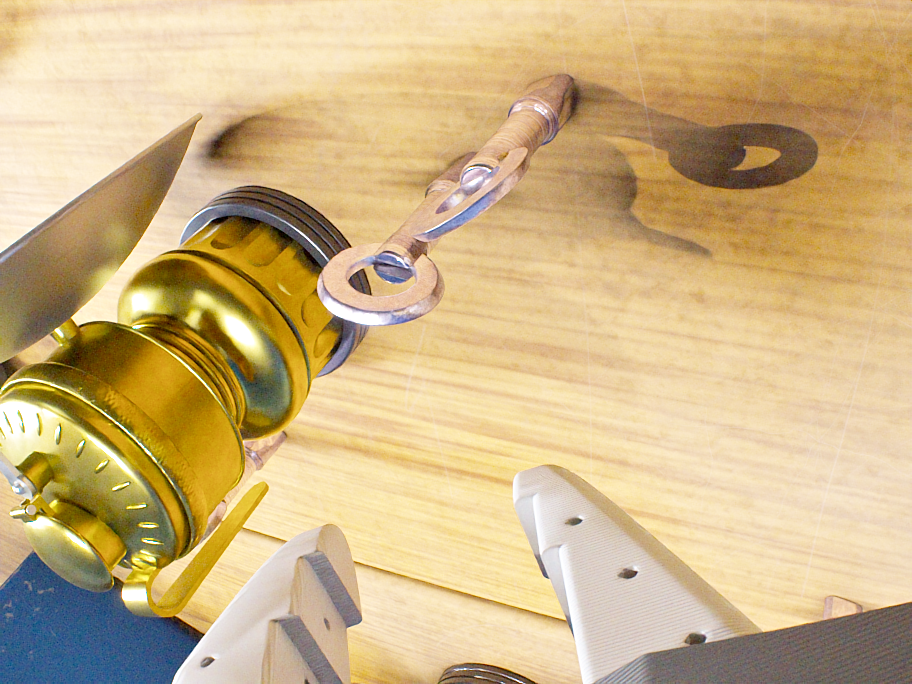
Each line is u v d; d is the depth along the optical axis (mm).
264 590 89
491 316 219
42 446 169
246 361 200
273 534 329
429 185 186
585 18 163
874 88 149
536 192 192
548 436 237
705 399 208
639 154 176
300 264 215
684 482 227
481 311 220
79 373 170
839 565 222
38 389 169
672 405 213
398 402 253
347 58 190
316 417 273
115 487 168
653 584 69
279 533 326
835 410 194
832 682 50
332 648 90
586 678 63
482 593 296
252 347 198
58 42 221
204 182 231
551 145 183
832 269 174
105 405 166
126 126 230
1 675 371
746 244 179
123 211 156
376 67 189
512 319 217
